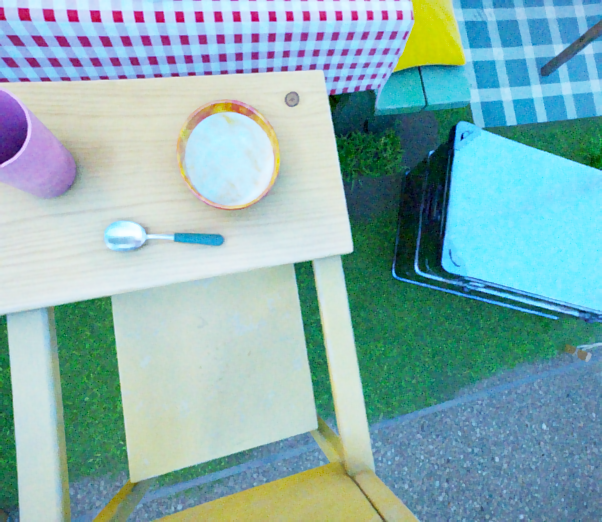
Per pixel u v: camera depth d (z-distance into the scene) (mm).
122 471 1004
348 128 1218
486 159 977
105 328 1036
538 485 1281
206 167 419
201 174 415
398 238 1250
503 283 943
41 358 376
